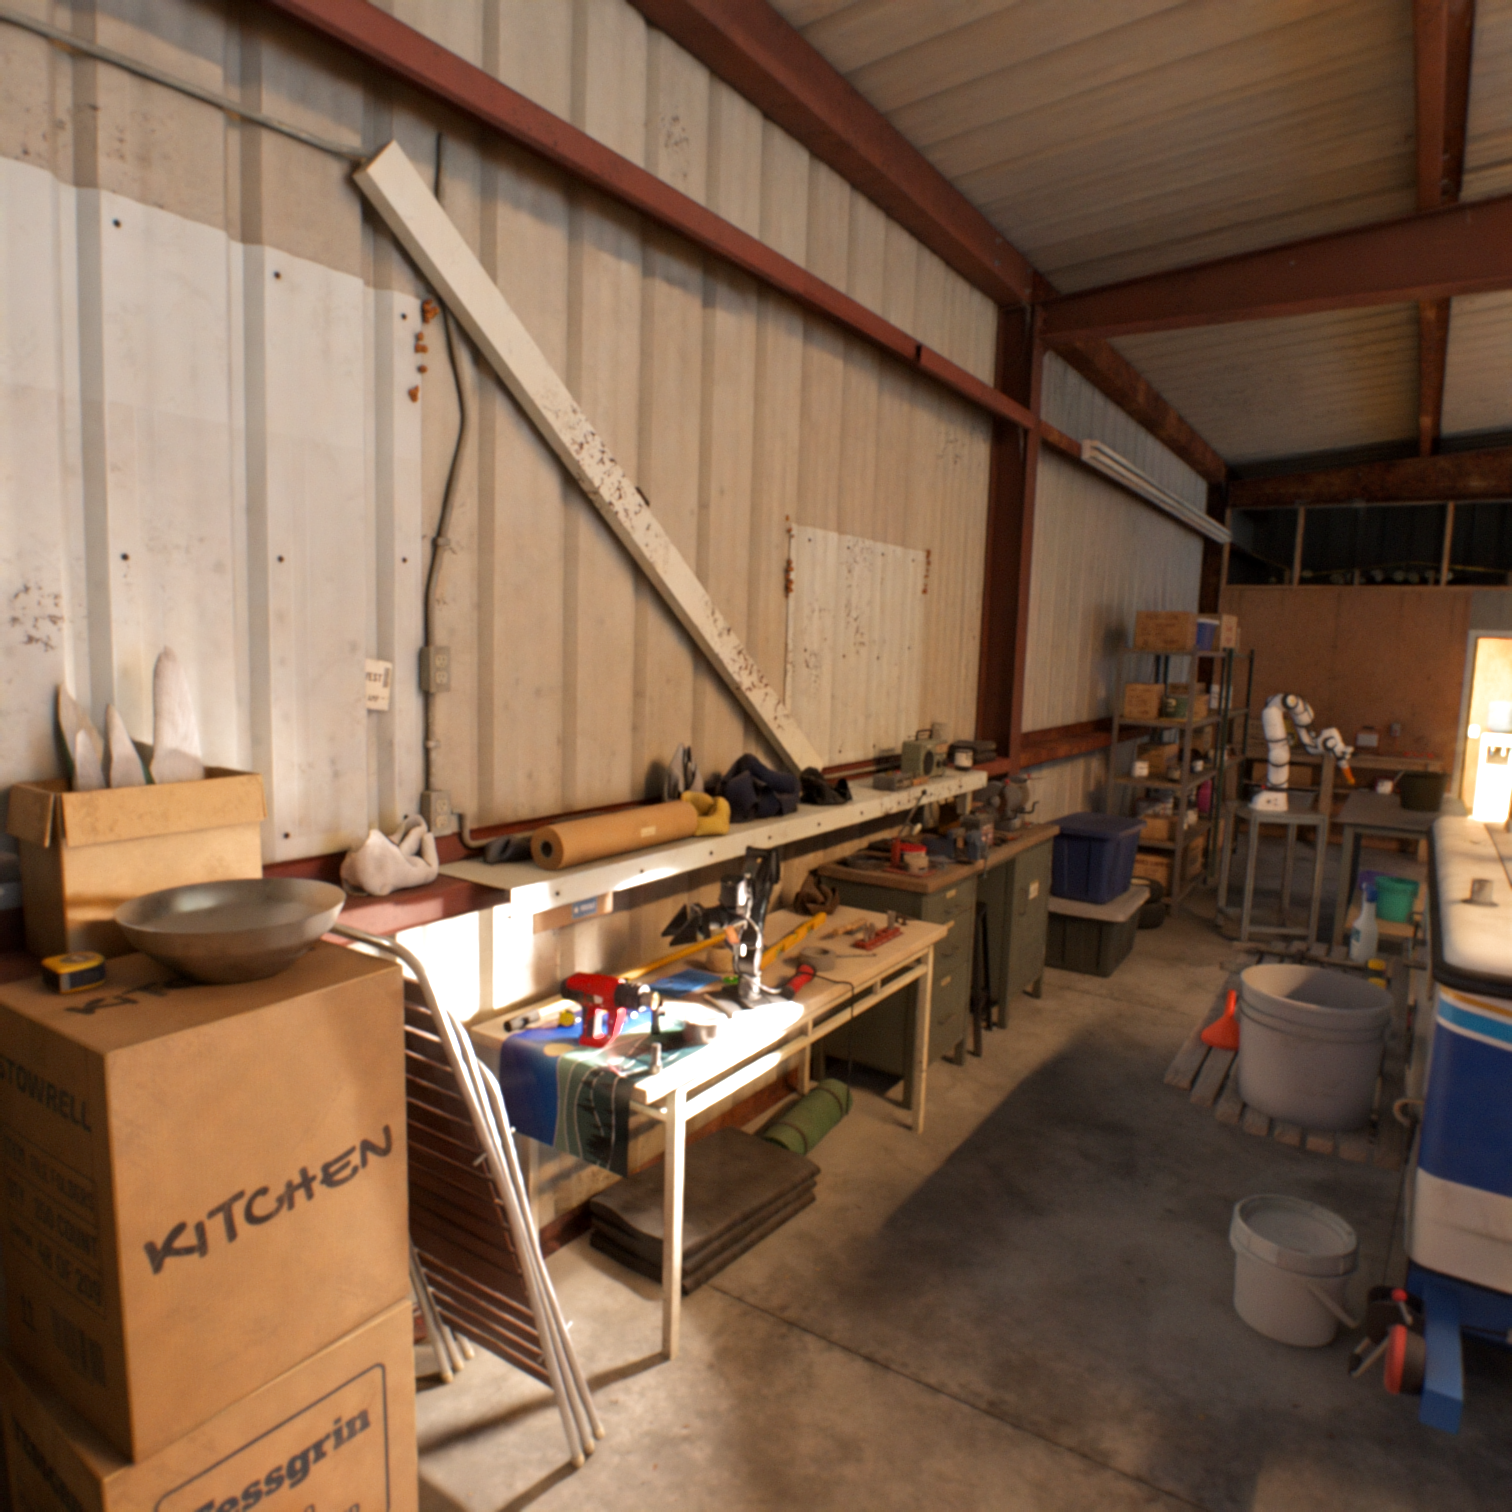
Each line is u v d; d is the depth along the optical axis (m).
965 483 4.982
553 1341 2.017
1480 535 11.613
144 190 1.776
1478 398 7.852
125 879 1.677
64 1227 1.378
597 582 2.859
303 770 2.147
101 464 1.762
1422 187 3.898
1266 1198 2.790
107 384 1.751
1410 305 5.748
